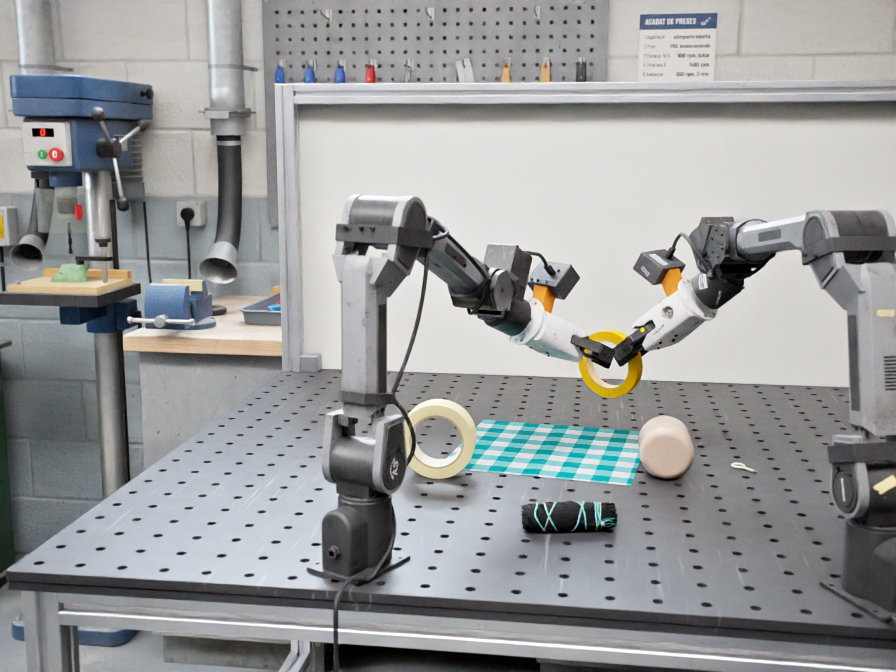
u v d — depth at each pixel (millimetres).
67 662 1276
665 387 2166
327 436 1228
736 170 2128
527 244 2215
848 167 2096
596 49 2949
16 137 3280
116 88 2900
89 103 2757
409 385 2175
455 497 1490
